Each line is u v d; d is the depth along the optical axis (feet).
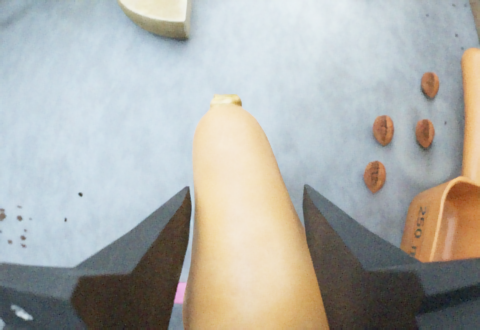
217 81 0.775
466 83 0.663
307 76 0.796
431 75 0.778
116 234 0.711
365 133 0.791
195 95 0.766
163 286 0.305
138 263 0.249
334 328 0.299
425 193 0.702
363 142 0.788
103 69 0.756
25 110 0.725
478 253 0.644
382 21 0.842
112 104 0.747
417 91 0.823
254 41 0.797
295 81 0.792
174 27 0.707
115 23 0.774
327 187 0.766
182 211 0.361
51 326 0.168
